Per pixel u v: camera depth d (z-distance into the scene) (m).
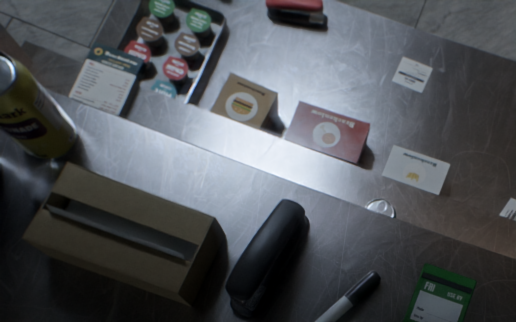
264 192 0.748
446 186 1.390
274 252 0.669
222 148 1.233
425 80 1.463
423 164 1.344
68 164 0.696
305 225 0.729
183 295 0.674
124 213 0.682
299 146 1.239
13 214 0.731
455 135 1.426
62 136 0.725
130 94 1.246
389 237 0.736
